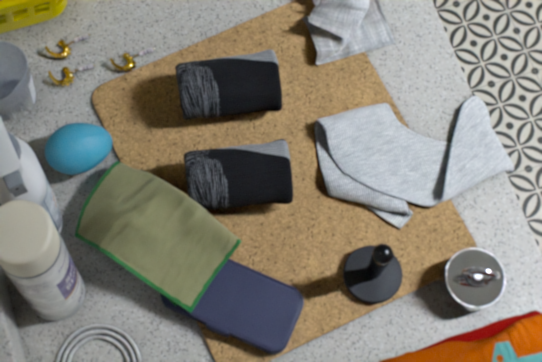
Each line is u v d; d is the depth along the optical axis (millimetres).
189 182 1243
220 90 1283
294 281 1267
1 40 1383
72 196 1310
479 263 1235
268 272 1271
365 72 1358
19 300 1266
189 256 1246
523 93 2341
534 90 2343
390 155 1312
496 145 1323
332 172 1301
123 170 1284
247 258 1277
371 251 1267
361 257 1265
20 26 1376
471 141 1320
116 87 1355
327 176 1296
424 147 1319
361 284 1254
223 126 1335
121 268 1278
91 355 1243
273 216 1294
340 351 1242
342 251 1279
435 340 1245
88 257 1283
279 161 1245
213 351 1240
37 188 1155
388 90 1354
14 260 1026
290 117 1338
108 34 1385
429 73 1361
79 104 1352
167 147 1326
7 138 1059
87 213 1269
